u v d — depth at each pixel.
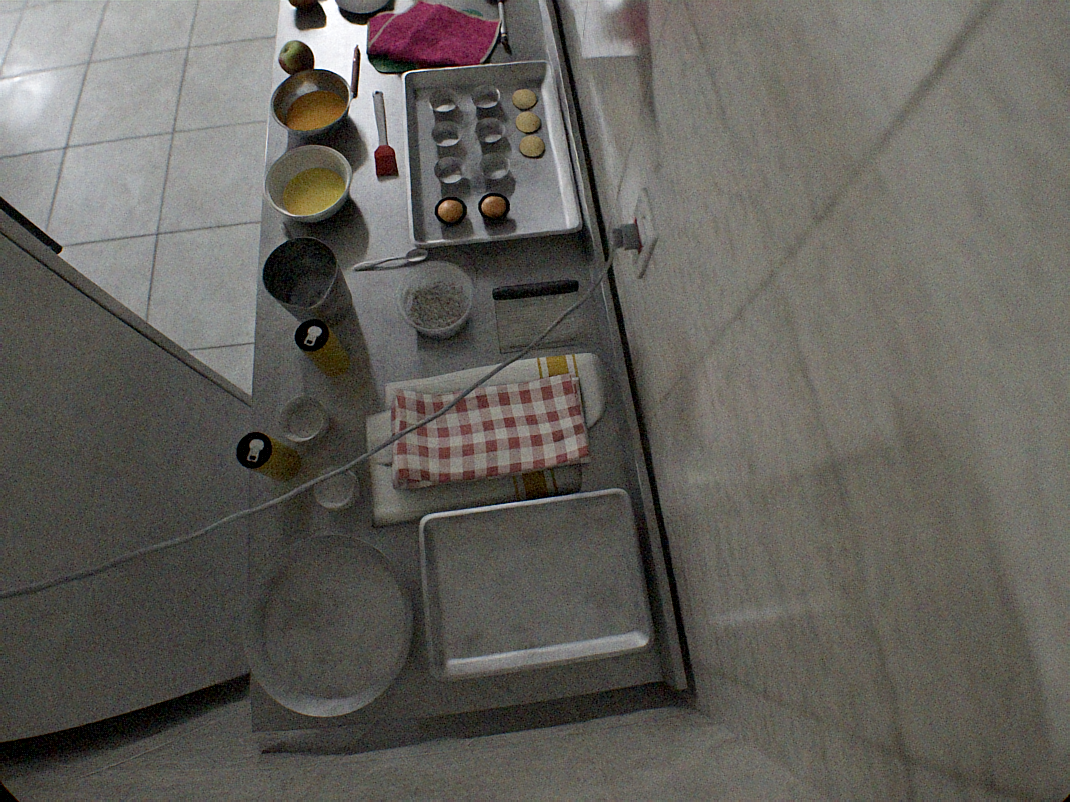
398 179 1.178
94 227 2.097
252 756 0.790
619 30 0.829
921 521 0.318
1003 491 0.257
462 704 0.831
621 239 0.812
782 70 0.418
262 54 2.445
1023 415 0.244
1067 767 0.206
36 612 0.778
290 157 1.129
